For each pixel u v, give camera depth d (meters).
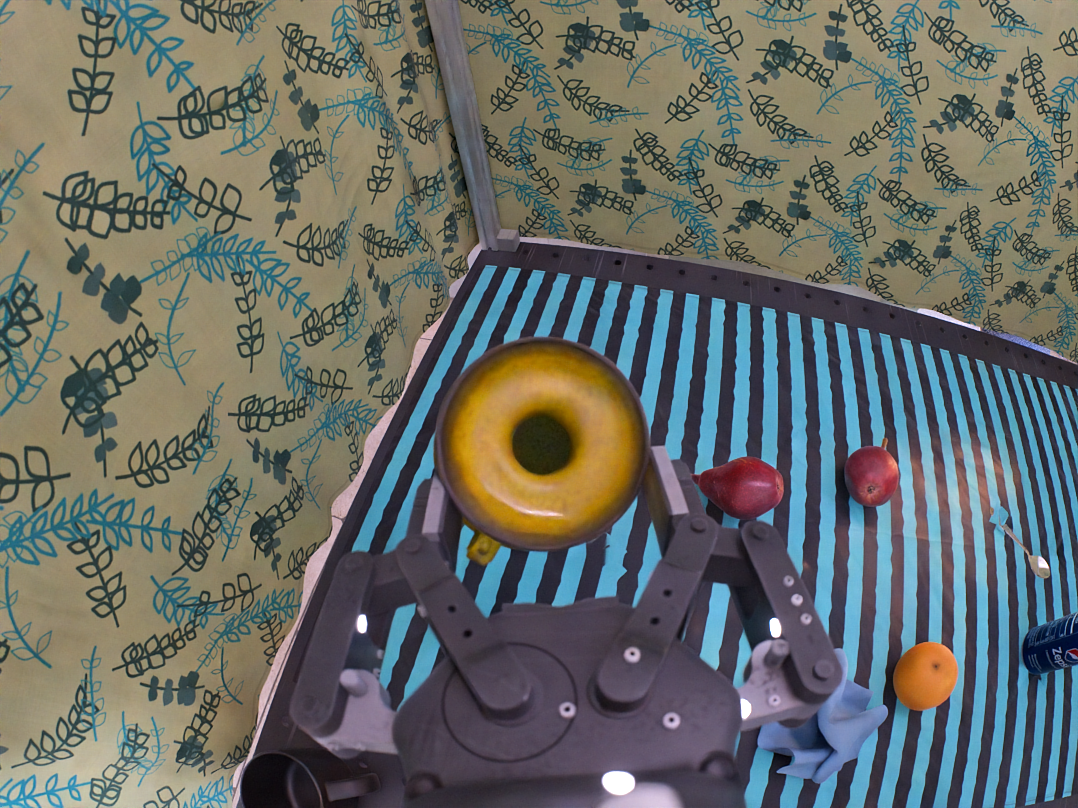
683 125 0.542
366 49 0.392
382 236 0.536
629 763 0.084
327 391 0.503
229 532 0.383
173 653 0.310
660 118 0.540
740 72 0.460
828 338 0.604
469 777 0.084
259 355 0.382
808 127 0.480
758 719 0.094
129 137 0.209
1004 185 0.399
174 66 0.218
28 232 0.163
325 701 0.099
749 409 0.558
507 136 0.632
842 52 0.381
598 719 0.094
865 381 0.559
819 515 0.473
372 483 0.561
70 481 0.217
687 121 0.535
